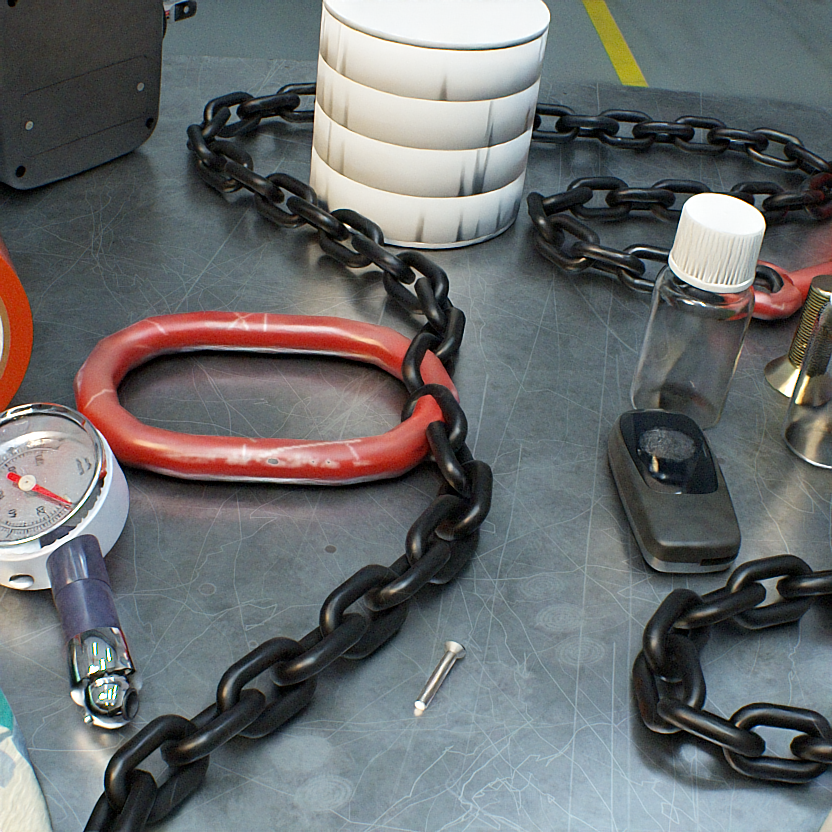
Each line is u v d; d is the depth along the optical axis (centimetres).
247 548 42.8
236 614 40.5
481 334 53.9
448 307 53.7
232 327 50.1
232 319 50.2
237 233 58.3
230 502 44.5
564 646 40.8
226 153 60.9
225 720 34.8
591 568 43.7
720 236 44.9
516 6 56.9
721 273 45.8
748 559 44.8
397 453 45.3
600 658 40.6
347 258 56.2
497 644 40.6
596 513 45.9
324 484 45.1
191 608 40.5
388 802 35.5
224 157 62.2
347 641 37.7
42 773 34.9
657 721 37.6
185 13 65.0
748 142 68.7
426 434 45.9
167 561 41.9
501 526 44.9
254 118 65.8
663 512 44.1
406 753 36.9
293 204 57.3
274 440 44.8
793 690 40.2
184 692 37.8
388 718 37.9
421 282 53.0
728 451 49.5
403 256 54.9
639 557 44.4
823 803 36.7
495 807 35.7
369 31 53.1
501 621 41.4
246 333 50.2
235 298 54.2
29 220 57.6
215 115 63.4
